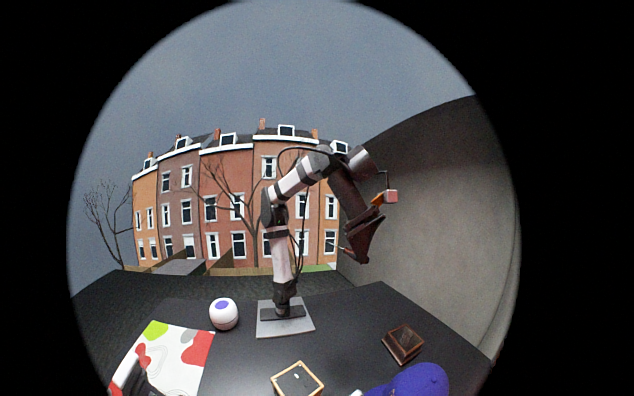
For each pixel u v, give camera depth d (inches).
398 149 44.92
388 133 47.77
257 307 22.70
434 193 31.34
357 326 17.53
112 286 42.94
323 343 15.30
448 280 26.22
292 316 19.74
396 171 50.17
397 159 47.49
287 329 17.52
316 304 23.90
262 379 10.27
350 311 21.20
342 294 26.67
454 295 22.33
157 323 12.76
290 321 19.14
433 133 22.49
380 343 13.46
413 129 31.74
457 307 19.79
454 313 20.55
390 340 12.19
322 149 10.40
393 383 6.04
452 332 8.54
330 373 10.93
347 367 11.30
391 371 8.97
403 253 51.66
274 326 18.00
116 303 32.53
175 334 12.59
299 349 14.55
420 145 31.56
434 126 20.38
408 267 48.27
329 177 11.12
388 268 62.05
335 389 8.95
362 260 11.46
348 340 15.24
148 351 7.48
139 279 73.96
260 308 21.89
